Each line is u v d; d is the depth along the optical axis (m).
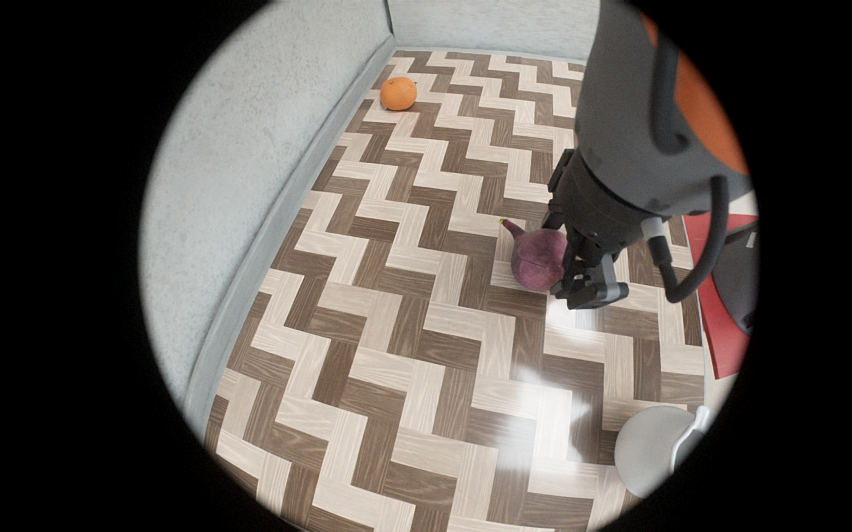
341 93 0.510
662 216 0.139
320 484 0.246
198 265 0.289
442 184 0.414
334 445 0.264
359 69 0.552
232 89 0.285
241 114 0.309
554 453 0.252
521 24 0.560
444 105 0.503
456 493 0.241
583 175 0.153
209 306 0.311
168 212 0.241
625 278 0.331
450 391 0.285
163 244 0.240
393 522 0.229
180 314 0.270
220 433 0.267
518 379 0.287
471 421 0.271
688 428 0.162
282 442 0.265
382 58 0.584
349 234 0.381
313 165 0.435
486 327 0.314
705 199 0.099
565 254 0.230
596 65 0.100
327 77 0.458
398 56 0.604
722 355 0.378
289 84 0.376
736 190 0.087
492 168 0.424
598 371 0.285
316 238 0.381
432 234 0.374
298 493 0.241
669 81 0.058
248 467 0.251
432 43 0.641
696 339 0.290
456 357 0.301
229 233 0.328
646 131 0.090
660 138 0.073
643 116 0.087
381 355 0.305
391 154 0.449
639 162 0.102
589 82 0.109
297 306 0.336
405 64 0.584
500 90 0.518
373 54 0.592
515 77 0.539
